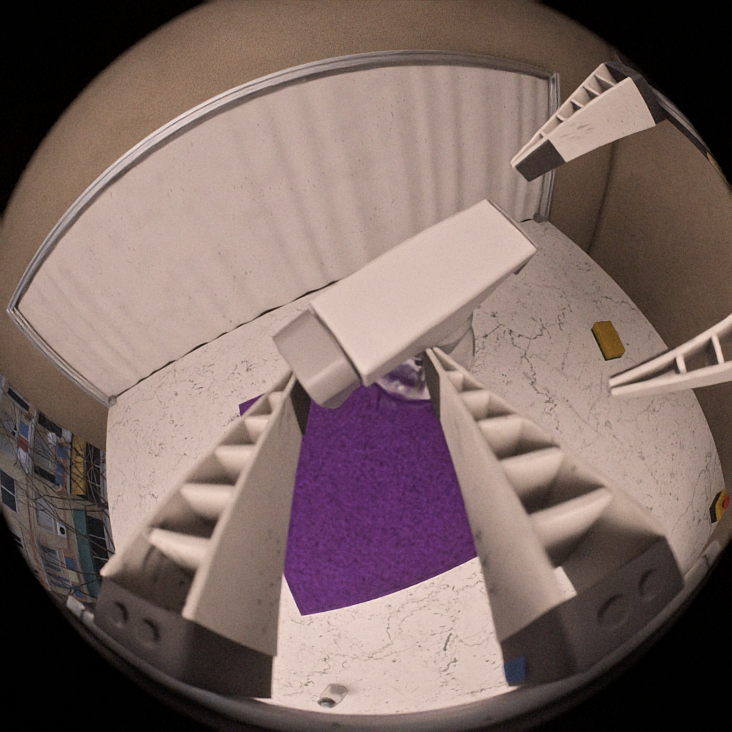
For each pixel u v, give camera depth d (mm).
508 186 769
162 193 452
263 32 255
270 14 207
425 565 453
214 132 403
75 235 370
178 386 768
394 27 316
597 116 55
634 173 650
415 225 798
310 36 306
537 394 589
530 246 80
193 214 530
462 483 64
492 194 789
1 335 336
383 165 620
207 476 53
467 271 78
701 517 272
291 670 339
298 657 362
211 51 247
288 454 73
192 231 561
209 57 261
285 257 738
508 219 84
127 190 392
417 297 76
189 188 479
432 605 408
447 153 634
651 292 879
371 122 516
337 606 427
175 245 562
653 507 375
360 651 367
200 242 592
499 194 797
